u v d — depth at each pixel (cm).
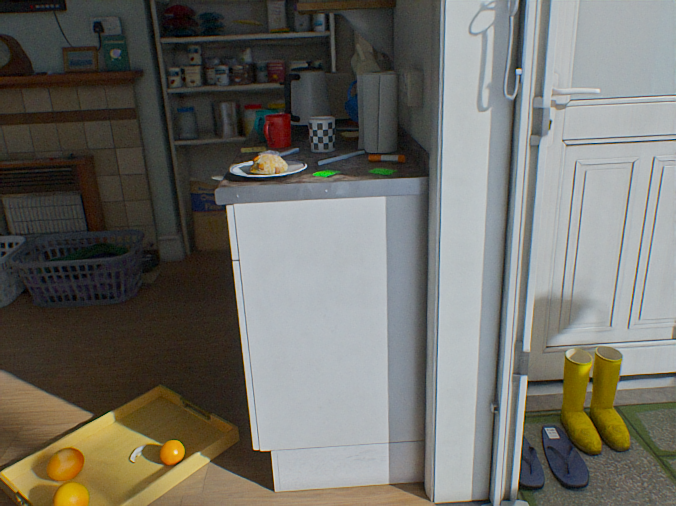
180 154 346.3
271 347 152.5
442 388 149.8
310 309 149.2
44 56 307.8
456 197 132.1
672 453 177.8
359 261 145.2
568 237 194.9
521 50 119.2
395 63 190.8
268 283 146.1
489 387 150.4
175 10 311.4
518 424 152.5
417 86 146.4
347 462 166.7
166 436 193.4
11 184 314.1
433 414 153.1
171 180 340.2
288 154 170.7
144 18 303.8
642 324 208.1
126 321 276.8
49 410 211.8
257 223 140.5
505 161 129.7
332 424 161.9
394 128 167.0
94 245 304.5
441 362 147.1
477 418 153.7
